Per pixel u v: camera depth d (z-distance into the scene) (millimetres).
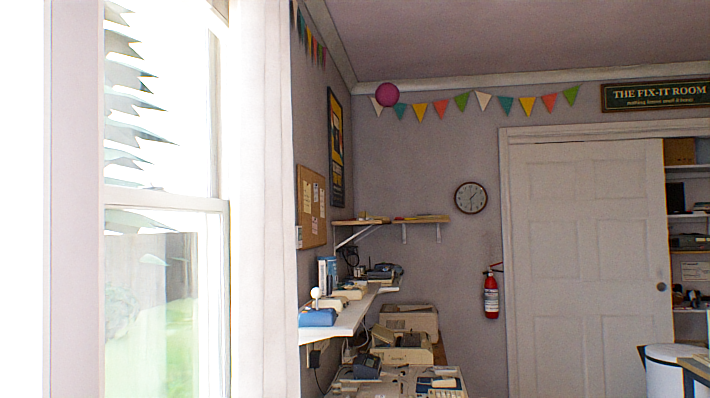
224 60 1489
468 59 3090
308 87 2131
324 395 2063
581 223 3361
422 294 3446
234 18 1142
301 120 1976
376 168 3526
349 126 3458
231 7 1152
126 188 945
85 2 681
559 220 3384
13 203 595
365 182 3531
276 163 1169
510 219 3395
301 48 2020
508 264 3372
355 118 3561
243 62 1069
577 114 3371
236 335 1023
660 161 3316
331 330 1388
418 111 3492
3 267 593
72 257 639
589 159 3373
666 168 3580
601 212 3348
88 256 670
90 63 687
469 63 3168
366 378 2243
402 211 3489
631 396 3278
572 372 3327
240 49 1070
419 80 3473
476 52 2966
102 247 701
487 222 3413
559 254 3372
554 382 3338
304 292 1929
